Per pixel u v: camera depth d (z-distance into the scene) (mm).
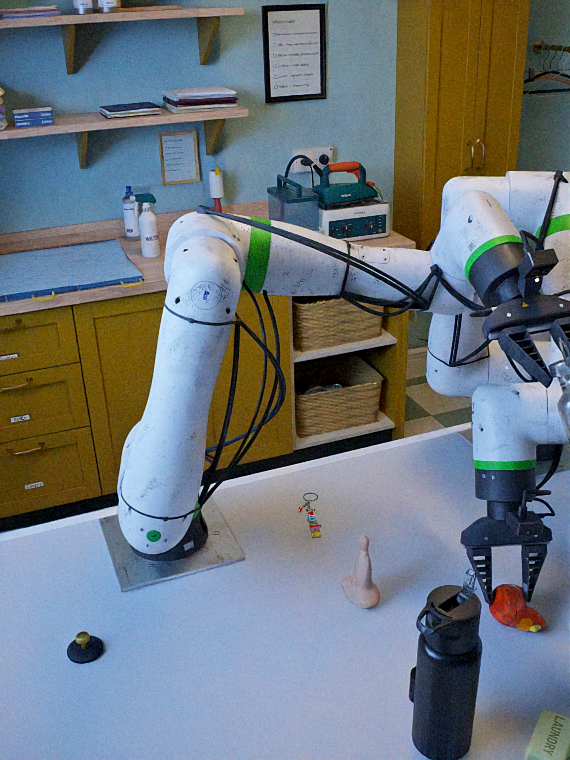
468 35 3044
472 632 992
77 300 2556
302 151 3233
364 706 1179
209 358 1152
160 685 1228
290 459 3239
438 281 1314
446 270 1305
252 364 2921
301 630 1328
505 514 1302
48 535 1587
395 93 3313
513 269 1168
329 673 1240
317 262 1289
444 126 3176
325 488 1709
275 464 3222
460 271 1294
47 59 2786
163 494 1226
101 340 2673
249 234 1266
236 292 1128
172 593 1421
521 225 1456
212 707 1187
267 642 1305
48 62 2791
